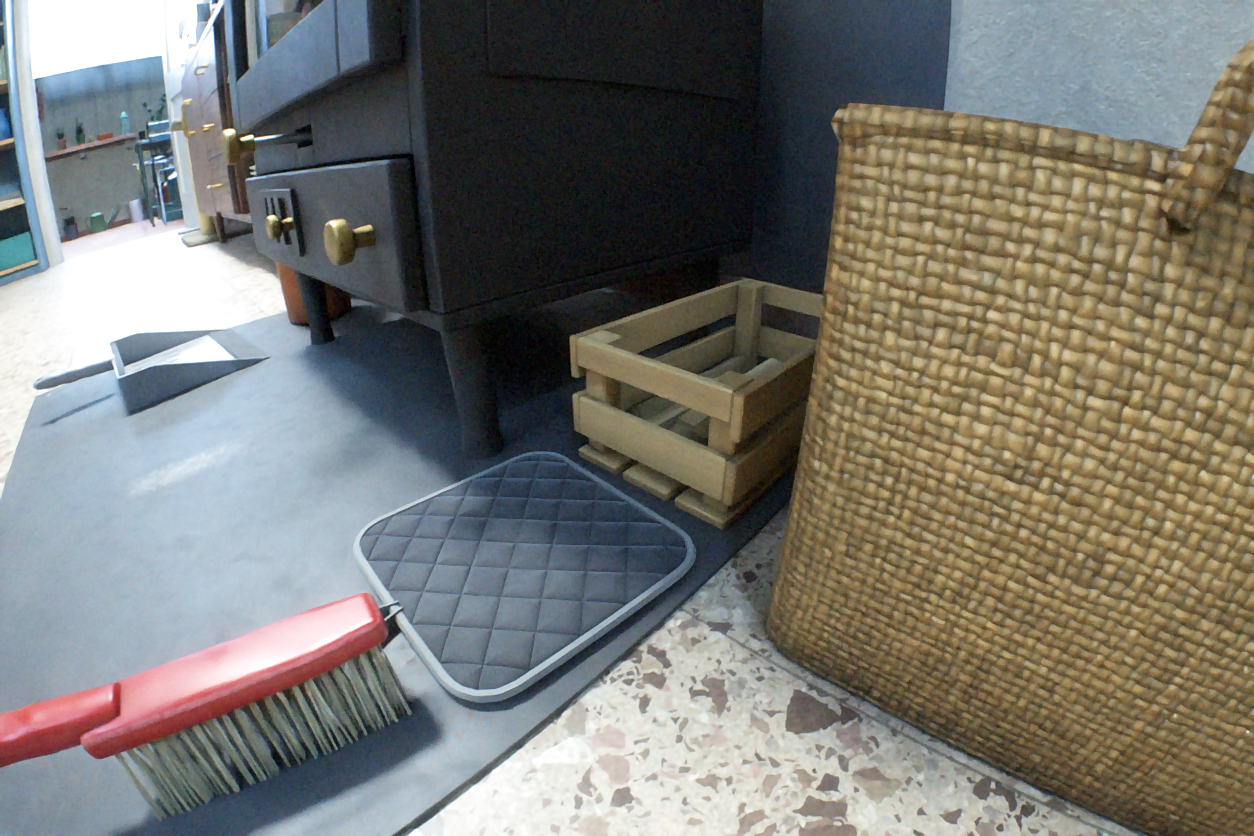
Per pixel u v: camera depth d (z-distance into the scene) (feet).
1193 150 0.322
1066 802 0.606
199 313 3.090
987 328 0.538
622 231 1.541
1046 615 0.576
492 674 0.864
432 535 1.184
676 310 1.678
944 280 0.554
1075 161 0.420
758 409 1.167
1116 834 0.530
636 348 1.587
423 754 0.744
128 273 4.983
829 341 0.700
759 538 1.259
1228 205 0.323
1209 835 0.422
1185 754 0.453
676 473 1.304
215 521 1.219
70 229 13.535
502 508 1.280
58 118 12.167
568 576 1.083
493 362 1.464
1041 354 0.504
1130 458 0.461
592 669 0.917
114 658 0.789
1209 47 0.971
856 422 0.693
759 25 1.706
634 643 0.973
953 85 1.631
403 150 1.079
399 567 1.085
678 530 1.225
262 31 1.781
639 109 1.427
